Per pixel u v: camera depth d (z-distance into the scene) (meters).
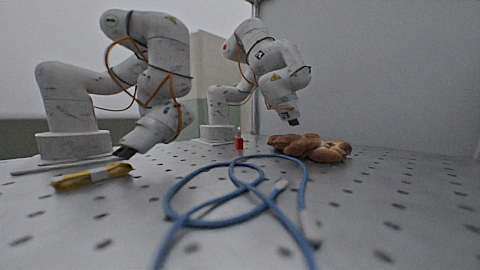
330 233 0.147
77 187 0.242
